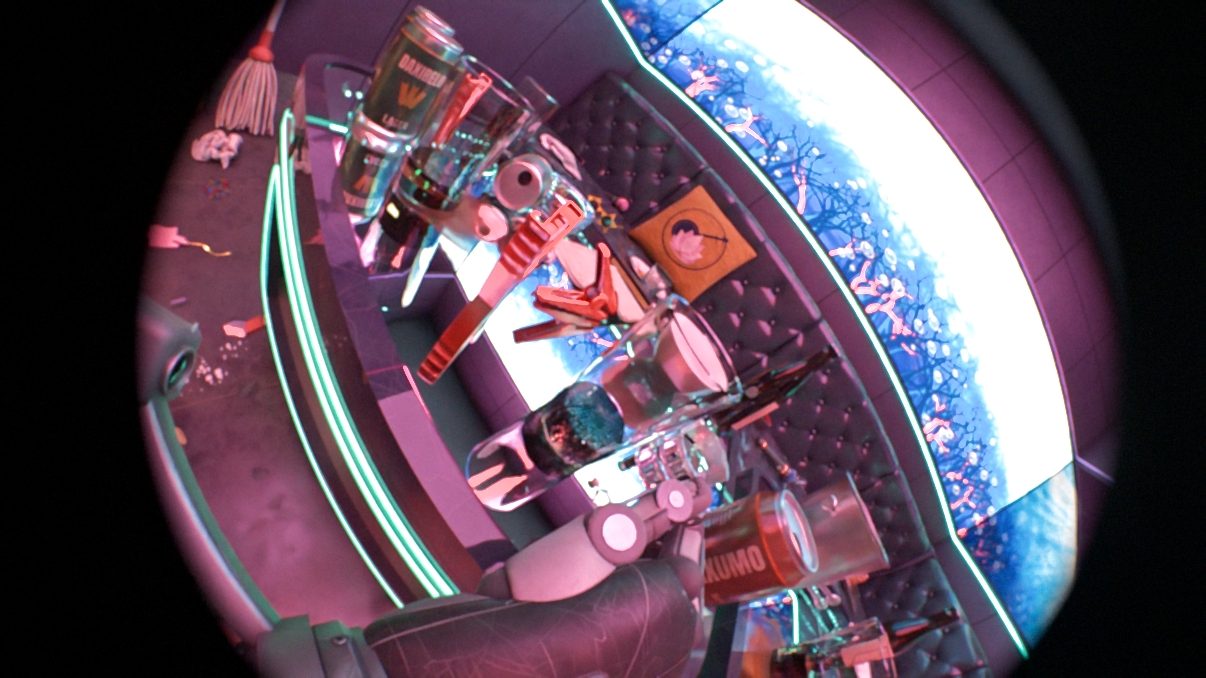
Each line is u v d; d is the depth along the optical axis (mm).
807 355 1233
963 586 837
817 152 1160
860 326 1246
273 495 267
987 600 676
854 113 1036
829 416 1227
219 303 283
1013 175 743
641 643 62
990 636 533
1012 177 749
